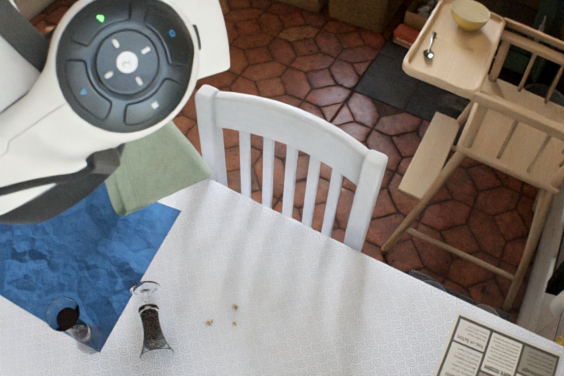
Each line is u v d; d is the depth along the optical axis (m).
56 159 0.243
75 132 0.229
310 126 0.805
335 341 0.752
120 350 0.741
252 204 0.905
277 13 2.535
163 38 0.230
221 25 0.383
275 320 0.774
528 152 1.231
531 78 2.049
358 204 0.824
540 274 1.509
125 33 0.220
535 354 0.720
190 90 0.248
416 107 2.118
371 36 2.416
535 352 0.722
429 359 0.729
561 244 1.261
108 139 0.233
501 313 1.546
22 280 0.809
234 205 0.904
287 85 2.202
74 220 0.886
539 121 1.027
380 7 2.292
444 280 1.634
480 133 1.270
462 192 1.848
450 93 2.173
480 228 1.750
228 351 0.743
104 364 0.726
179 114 2.102
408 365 0.725
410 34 2.316
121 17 0.218
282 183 1.881
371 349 0.742
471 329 0.754
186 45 0.240
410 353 0.736
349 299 0.794
